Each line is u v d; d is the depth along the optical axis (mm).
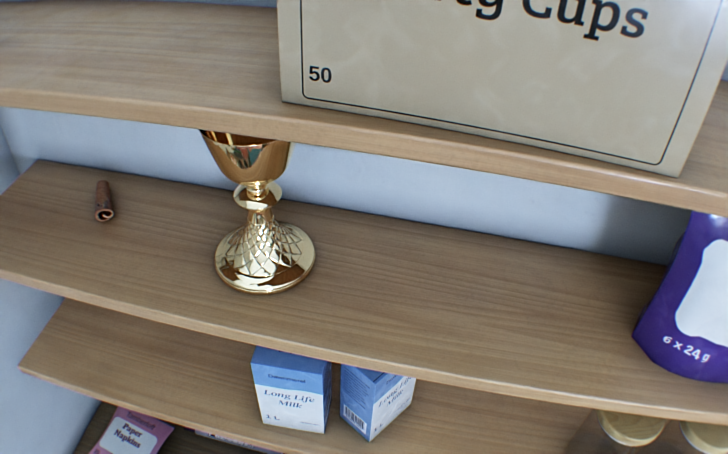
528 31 322
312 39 366
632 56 312
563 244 704
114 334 897
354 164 694
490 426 799
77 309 932
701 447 614
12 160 829
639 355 572
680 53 301
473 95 362
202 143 724
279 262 630
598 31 309
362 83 379
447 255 684
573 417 811
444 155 381
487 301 629
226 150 503
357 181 711
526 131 368
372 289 637
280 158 530
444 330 595
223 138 576
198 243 683
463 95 364
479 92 359
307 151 696
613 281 659
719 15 277
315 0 347
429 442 778
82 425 1149
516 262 679
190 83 429
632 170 360
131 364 854
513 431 793
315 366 681
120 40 500
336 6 346
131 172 790
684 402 524
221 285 631
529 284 651
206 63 458
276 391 718
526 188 660
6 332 871
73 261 648
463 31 335
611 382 545
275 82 432
